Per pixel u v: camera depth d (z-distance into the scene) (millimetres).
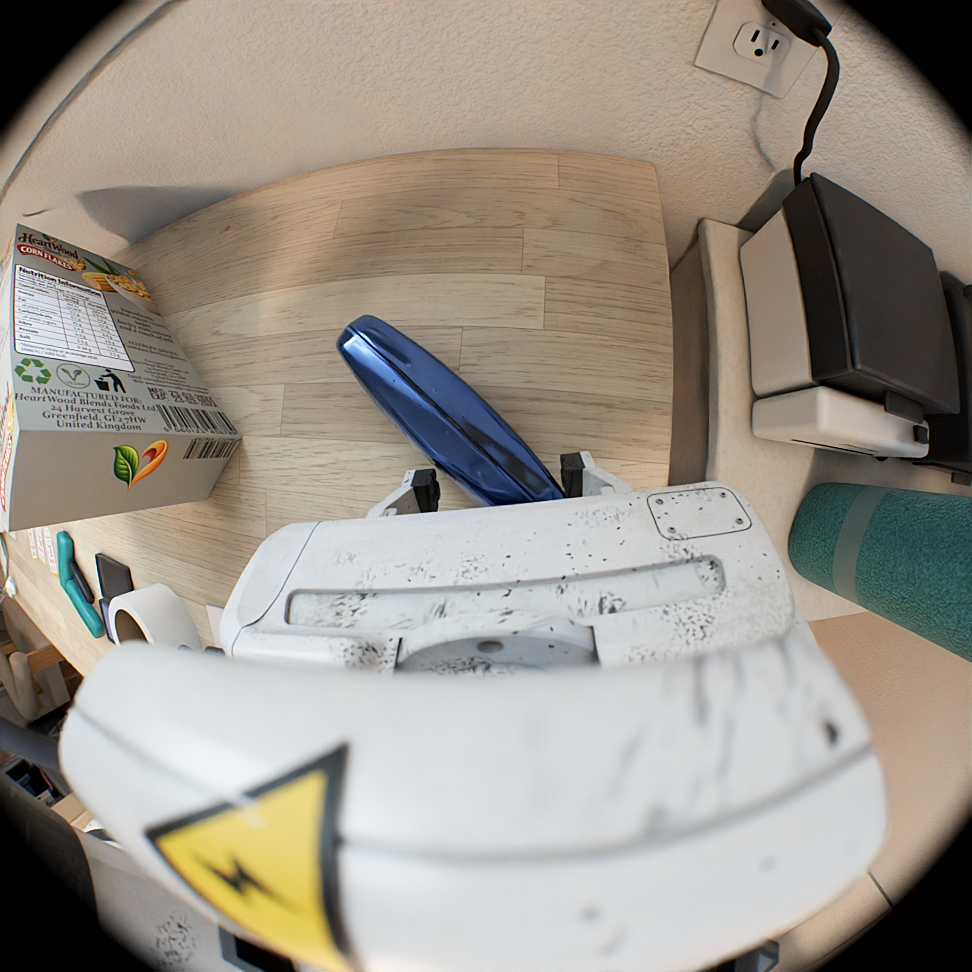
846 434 170
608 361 223
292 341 244
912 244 113
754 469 271
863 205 119
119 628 231
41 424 86
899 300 123
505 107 183
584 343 224
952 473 198
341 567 122
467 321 231
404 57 131
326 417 244
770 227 195
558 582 108
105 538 285
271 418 249
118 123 96
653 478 224
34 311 98
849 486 215
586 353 224
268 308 245
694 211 268
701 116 149
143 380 181
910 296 120
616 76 136
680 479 376
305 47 106
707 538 107
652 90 140
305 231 239
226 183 233
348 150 227
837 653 567
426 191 227
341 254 237
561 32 106
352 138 212
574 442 228
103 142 104
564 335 225
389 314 235
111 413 137
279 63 113
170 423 183
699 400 334
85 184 136
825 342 161
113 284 205
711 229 260
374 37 110
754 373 254
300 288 241
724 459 274
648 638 83
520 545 120
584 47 116
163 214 246
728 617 82
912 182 85
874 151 88
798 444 264
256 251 244
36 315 99
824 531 218
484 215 225
